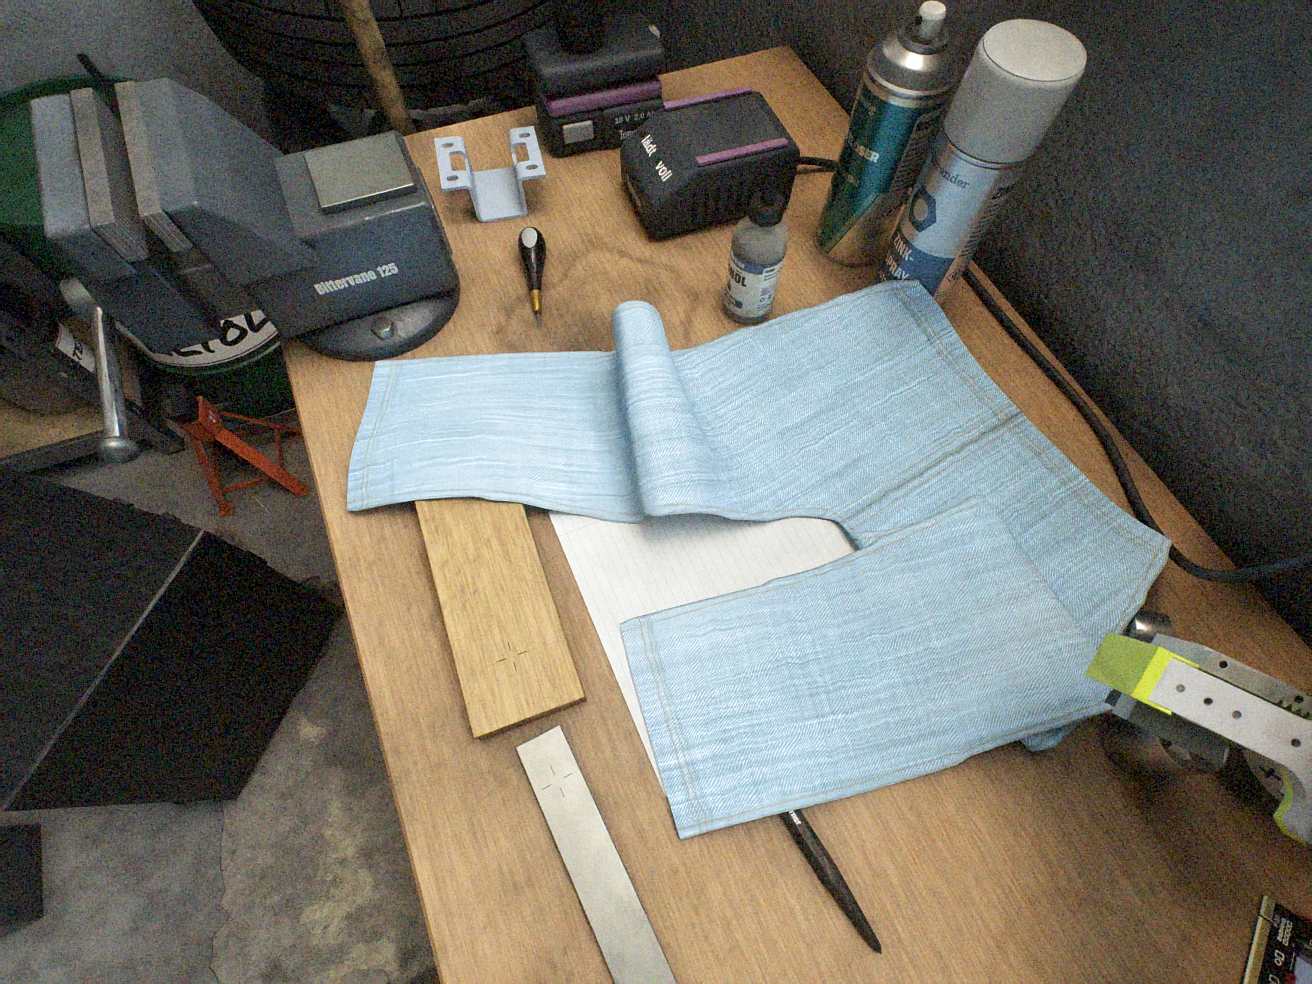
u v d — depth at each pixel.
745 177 0.522
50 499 0.913
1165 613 0.426
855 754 0.378
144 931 1.074
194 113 0.389
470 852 0.352
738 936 0.340
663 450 0.401
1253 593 0.435
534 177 0.529
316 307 0.454
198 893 1.098
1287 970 0.343
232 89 1.233
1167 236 0.419
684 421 0.414
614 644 0.403
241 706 1.086
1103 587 0.410
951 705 0.383
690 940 0.339
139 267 0.385
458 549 0.409
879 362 0.504
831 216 0.519
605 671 0.397
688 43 0.912
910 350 0.507
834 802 0.370
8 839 1.074
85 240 0.342
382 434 0.448
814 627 0.410
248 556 0.999
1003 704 0.380
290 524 1.391
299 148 0.962
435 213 0.450
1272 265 0.374
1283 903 0.357
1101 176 0.444
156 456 1.449
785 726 0.380
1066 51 0.353
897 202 0.494
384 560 0.423
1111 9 0.404
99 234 0.343
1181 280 0.421
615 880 0.345
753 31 0.756
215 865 1.116
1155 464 0.485
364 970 1.060
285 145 0.972
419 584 0.416
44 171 0.352
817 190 0.589
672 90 0.644
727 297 0.504
